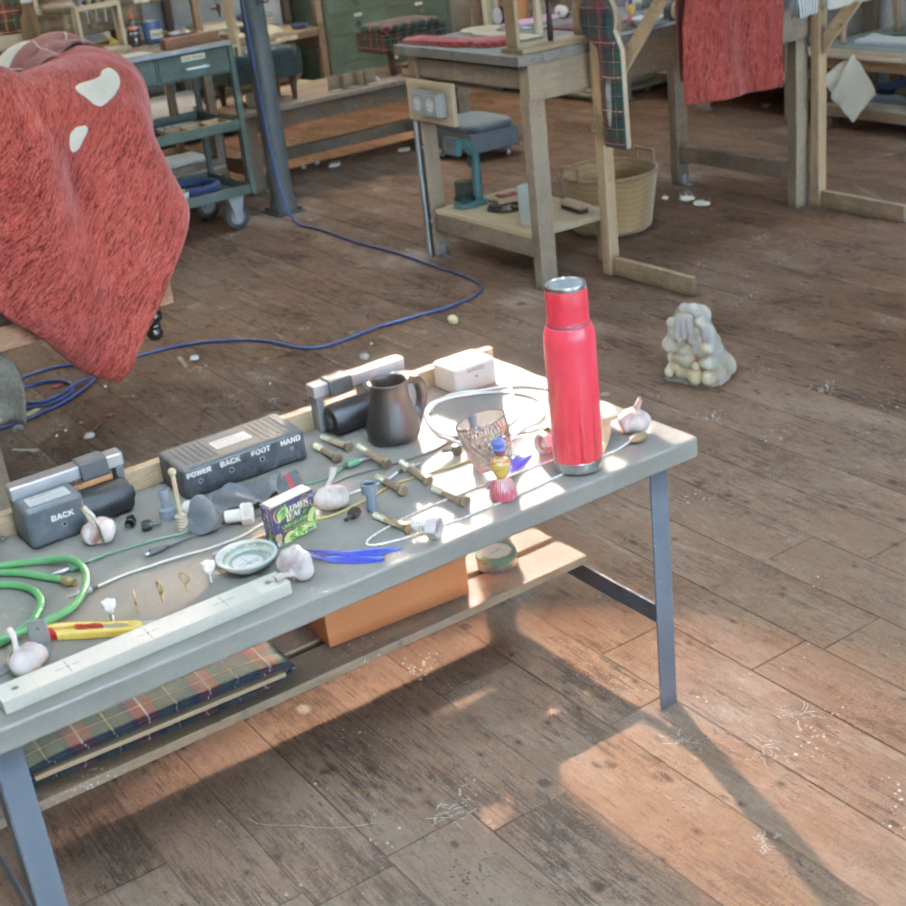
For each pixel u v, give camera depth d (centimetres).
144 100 345.2
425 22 732.3
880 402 379.7
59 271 324.3
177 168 661.6
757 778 238.6
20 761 184.2
